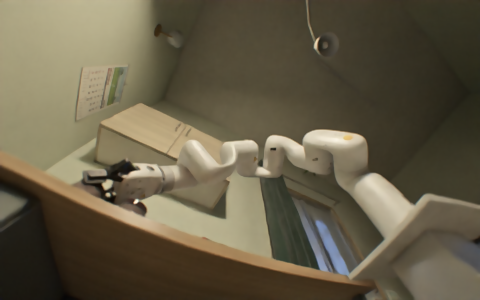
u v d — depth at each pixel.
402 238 0.238
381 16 1.846
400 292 1.323
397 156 2.853
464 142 2.141
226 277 0.326
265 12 1.898
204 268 0.309
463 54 1.803
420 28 1.871
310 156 0.555
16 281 0.231
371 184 0.383
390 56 2.077
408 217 0.224
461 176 2.044
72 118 0.805
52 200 0.232
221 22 1.952
